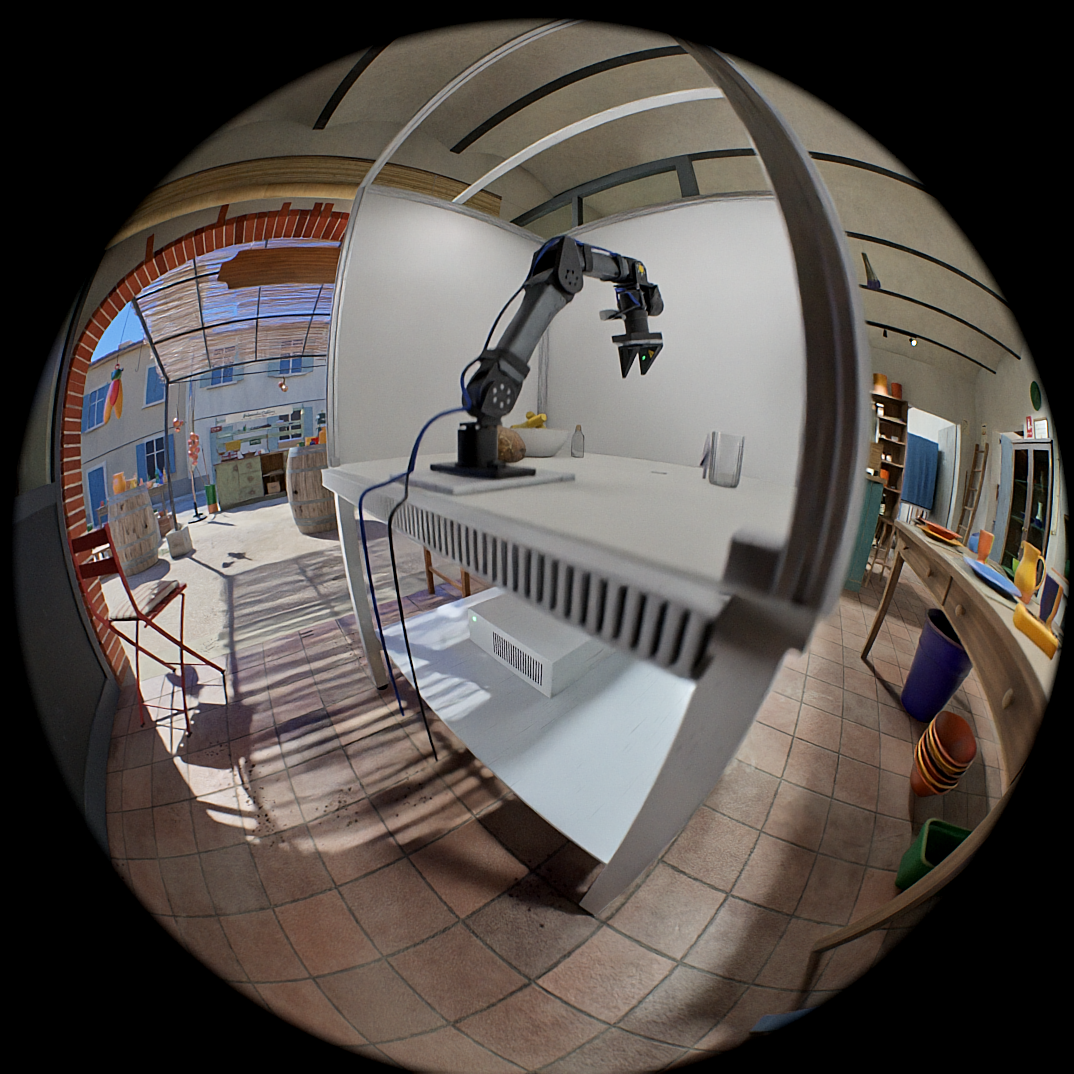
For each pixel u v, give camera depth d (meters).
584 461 0.862
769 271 0.588
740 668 0.171
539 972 0.276
